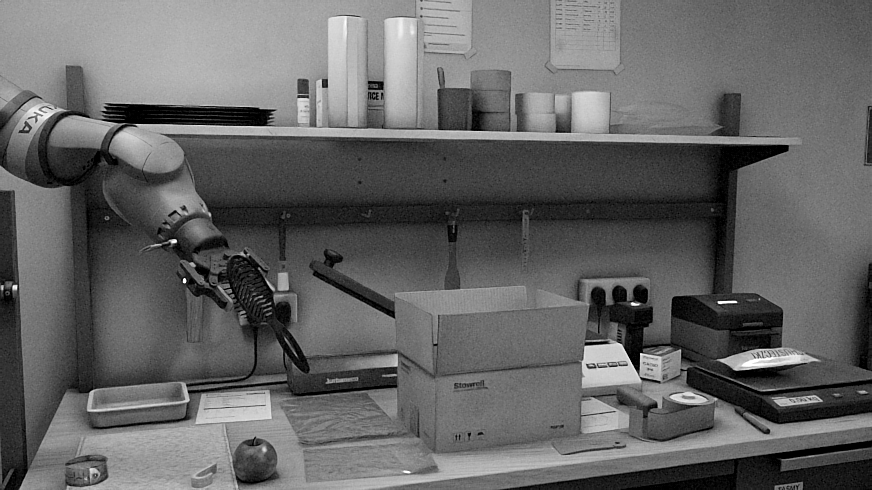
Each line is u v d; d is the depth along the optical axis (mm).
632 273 2257
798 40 2358
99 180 1794
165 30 1806
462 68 2038
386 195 2008
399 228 2027
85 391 1778
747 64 2310
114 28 1772
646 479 1491
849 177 2469
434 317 1646
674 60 2232
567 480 1386
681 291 2316
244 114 1633
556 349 1487
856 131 2460
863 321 2545
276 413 1645
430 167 2037
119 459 1373
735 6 2277
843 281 2503
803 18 2356
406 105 1756
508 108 1860
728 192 2269
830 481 1629
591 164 2182
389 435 1518
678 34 2227
